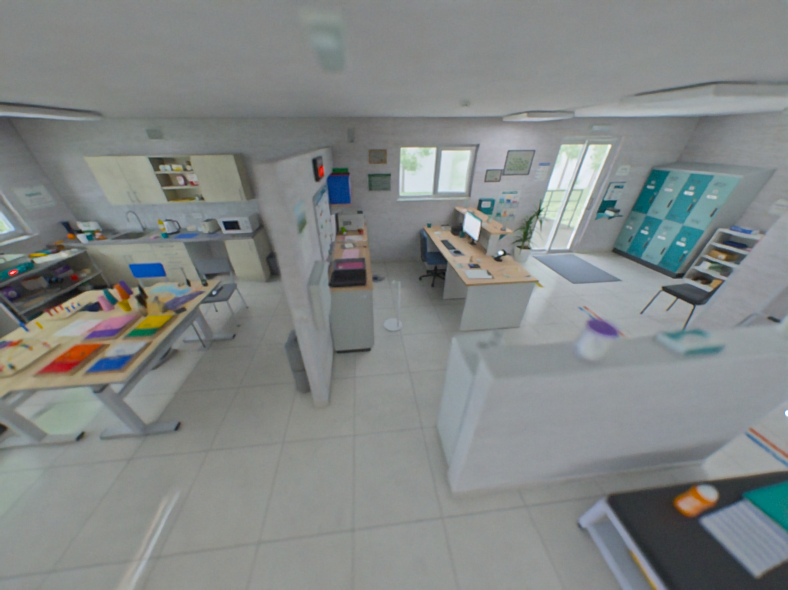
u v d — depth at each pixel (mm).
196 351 2947
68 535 1578
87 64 1070
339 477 1838
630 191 4773
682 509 1296
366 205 4412
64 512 1676
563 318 3434
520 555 1488
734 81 1508
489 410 1188
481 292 2909
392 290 4102
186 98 1950
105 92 1684
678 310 3573
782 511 1265
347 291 2464
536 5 623
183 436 2101
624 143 4299
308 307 1757
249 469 1887
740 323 2324
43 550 1521
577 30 771
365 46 889
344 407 2317
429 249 4467
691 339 1138
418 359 2815
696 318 2873
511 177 4409
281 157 1584
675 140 4358
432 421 2197
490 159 4217
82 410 2311
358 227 3969
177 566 1459
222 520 1635
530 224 4794
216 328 3305
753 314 2242
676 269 4278
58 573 1439
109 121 3458
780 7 643
